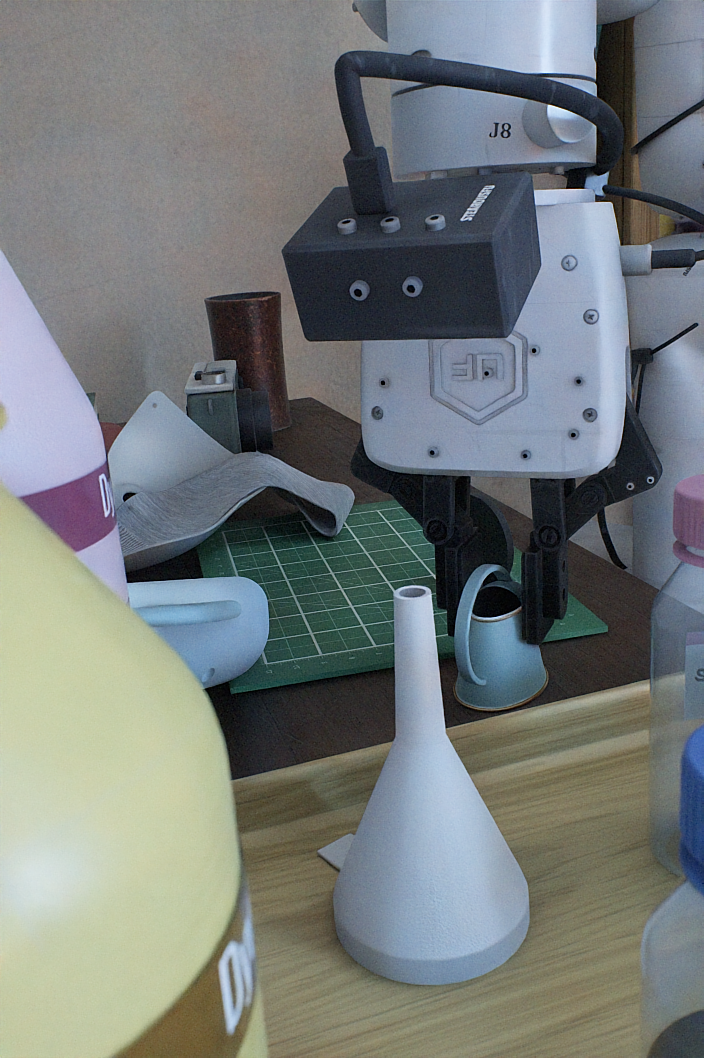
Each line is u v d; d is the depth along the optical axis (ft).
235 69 3.487
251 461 2.141
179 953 0.323
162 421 2.327
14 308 0.751
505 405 1.256
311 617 1.686
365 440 1.347
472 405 1.272
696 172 2.525
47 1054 0.288
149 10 3.353
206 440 2.323
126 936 0.301
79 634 0.323
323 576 1.861
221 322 2.983
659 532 2.905
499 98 1.139
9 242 3.406
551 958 0.911
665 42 2.454
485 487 4.244
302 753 1.306
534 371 1.229
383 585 1.798
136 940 0.304
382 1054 0.824
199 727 0.351
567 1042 0.822
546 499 1.314
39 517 0.745
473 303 0.962
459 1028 0.843
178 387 3.719
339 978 0.906
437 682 0.890
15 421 0.729
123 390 3.659
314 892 1.020
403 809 0.898
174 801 0.321
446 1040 0.832
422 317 0.990
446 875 0.889
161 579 1.945
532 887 1.003
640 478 1.286
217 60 3.461
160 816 0.314
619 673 1.450
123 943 0.300
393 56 0.933
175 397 3.726
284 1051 0.834
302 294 1.019
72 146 3.389
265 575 1.888
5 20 3.228
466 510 1.438
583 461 1.236
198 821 0.331
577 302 1.194
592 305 1.191
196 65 3.444
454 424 1.284
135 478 2.246
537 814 1.117
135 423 2.304
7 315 0.743
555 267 1.193
